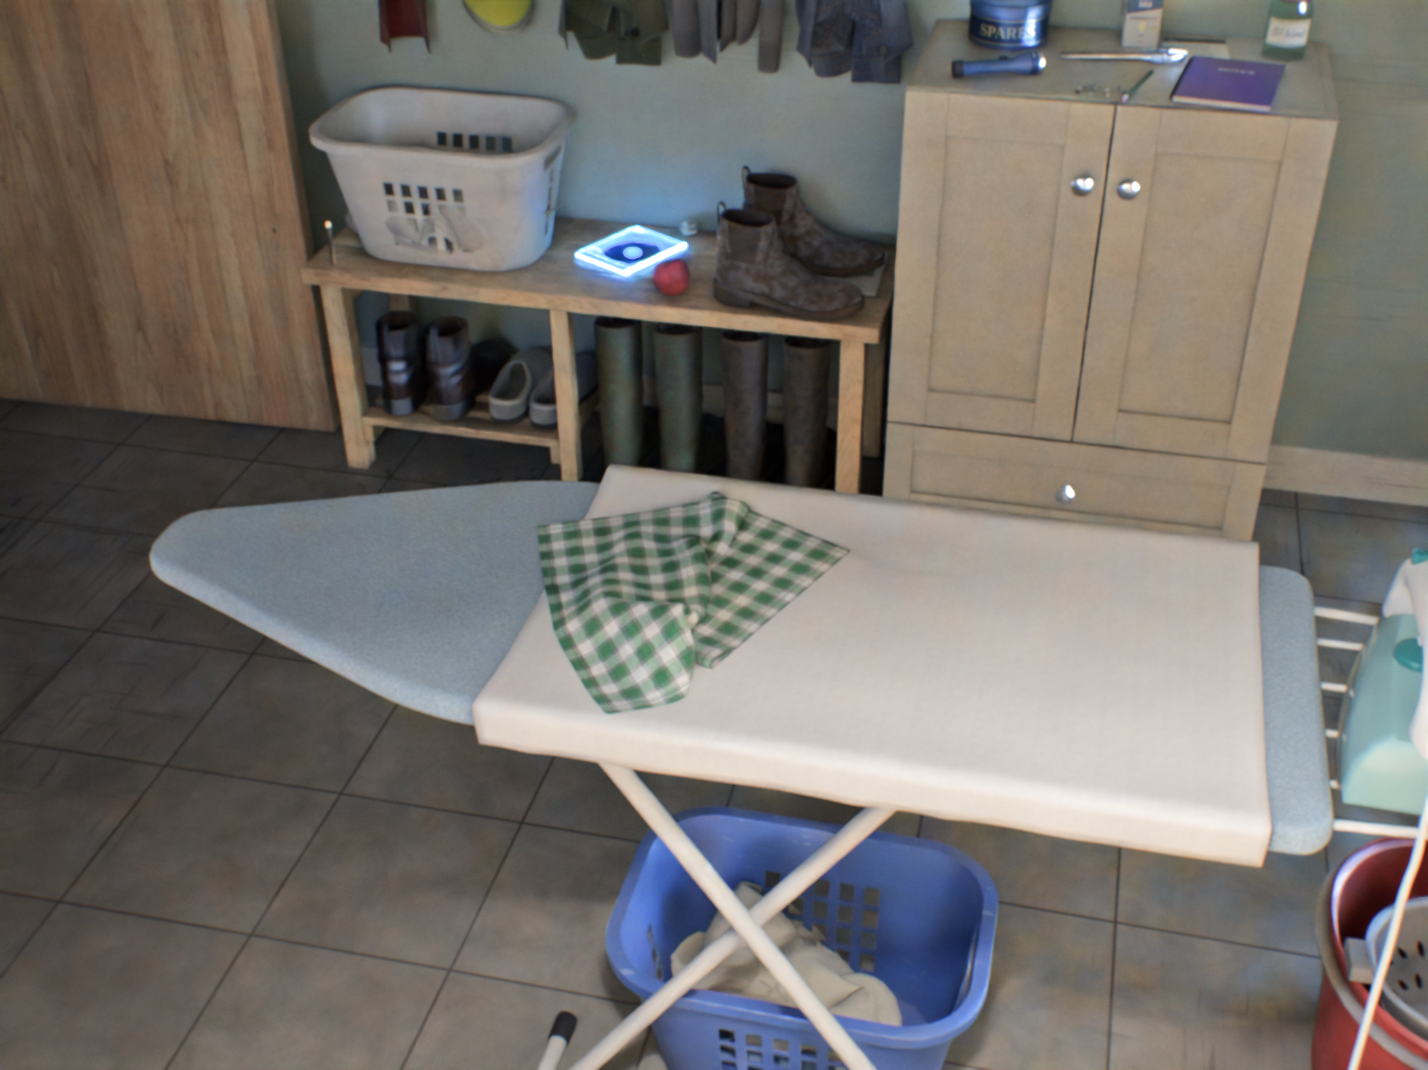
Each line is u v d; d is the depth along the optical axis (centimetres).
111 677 289.1
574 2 304.0
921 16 305.2
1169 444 296.3
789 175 327.6
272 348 347.9
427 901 245.6
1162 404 293.2
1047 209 278.5
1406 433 328.5
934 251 286.2
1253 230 272.8
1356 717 139.8
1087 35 295.3
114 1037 225.7
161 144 326.5
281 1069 221.2
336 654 152.0
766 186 317.2
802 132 322.2
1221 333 283.6
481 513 170.8
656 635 147.7
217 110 320.2
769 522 168.8
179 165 328.3
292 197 327.4
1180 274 279.6
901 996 229.6
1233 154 266.1
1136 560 163.2
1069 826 136.3
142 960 236.6
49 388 364.7
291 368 349.8
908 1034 194.6
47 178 335.7
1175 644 152.6
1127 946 238.8
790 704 145.3
